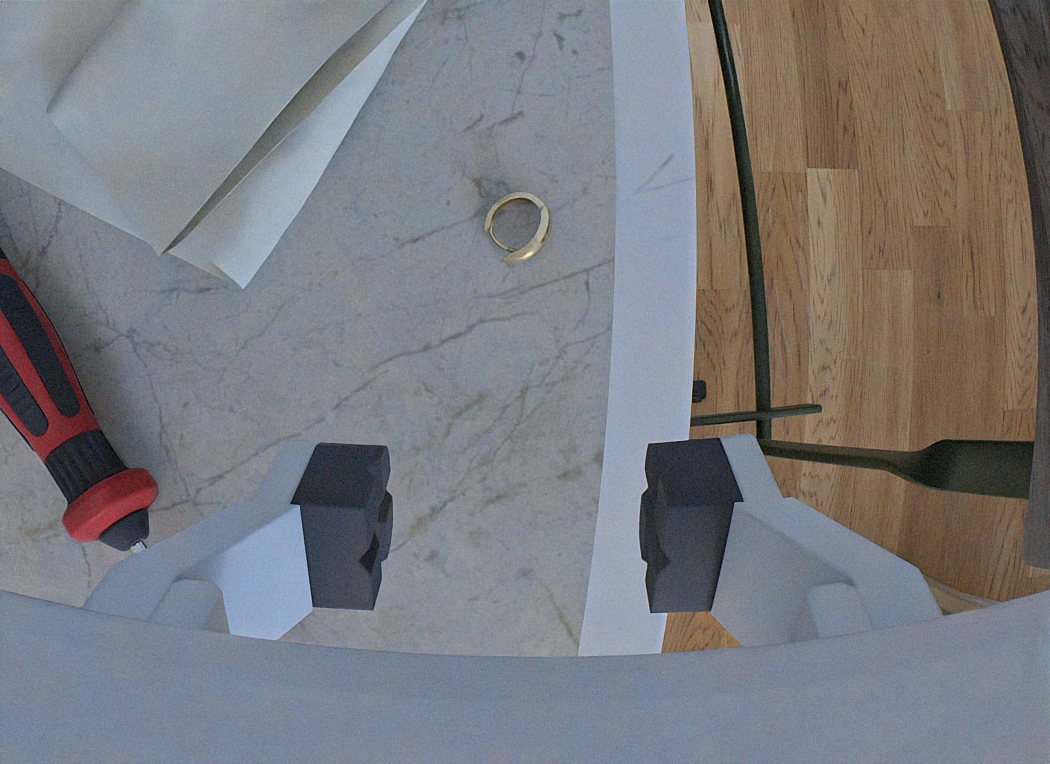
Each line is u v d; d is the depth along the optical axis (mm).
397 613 200
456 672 52
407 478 210
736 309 765
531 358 207
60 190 266
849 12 788
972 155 698
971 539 598
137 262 251
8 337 227
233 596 84
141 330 245
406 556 204
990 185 683
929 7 751
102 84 249
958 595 488
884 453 265
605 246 208
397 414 215
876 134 749
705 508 77
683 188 206
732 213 790
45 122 273
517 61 228
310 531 92
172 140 235
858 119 760
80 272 257
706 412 750
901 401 673
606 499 193
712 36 841
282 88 222
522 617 190
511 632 189
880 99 755
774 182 781
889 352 692
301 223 237
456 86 232
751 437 86
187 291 244
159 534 227
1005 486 183
